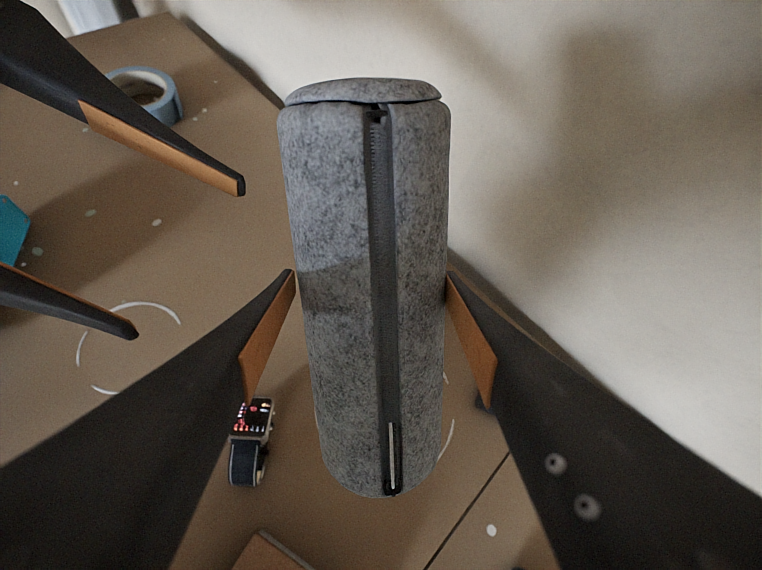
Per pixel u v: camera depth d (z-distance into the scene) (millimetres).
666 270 337
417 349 148
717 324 332
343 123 113
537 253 429
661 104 271
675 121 271
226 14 597
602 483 61
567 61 298
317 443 382
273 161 548
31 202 455
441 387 174
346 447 167
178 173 511
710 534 53
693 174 282
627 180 317
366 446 163
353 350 145
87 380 374
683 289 336
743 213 274
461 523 369
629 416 76
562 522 64
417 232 130
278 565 309
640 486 60
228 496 348
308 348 166
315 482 365
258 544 313
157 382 84
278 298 135
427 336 150
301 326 437
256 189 519
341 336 144
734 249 291
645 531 53
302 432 384
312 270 139
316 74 525
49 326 392
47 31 161
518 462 83
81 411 361
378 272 134
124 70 535
